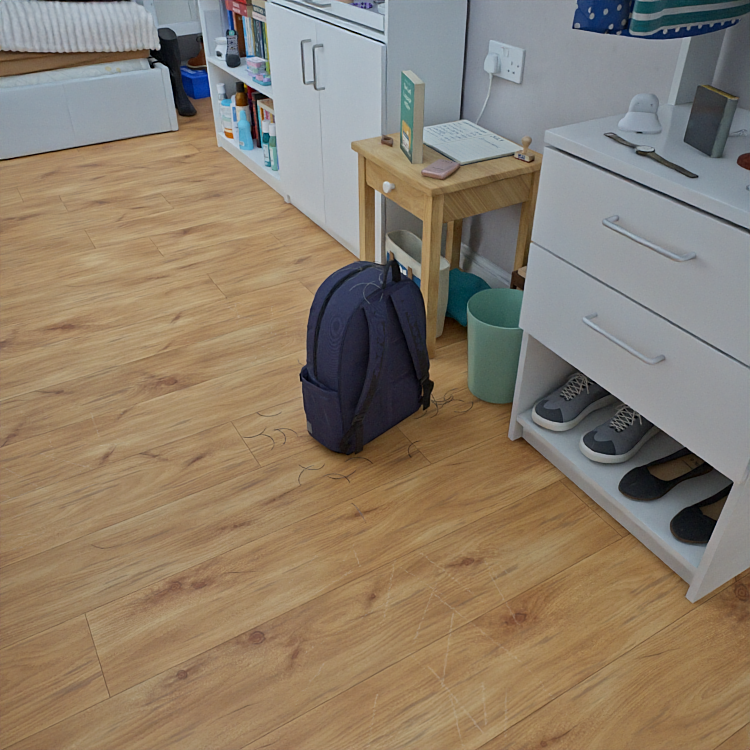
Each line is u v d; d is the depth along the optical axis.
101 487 1.622
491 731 1.171
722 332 1.095
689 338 1.154
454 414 1.825
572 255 1.331
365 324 1.519
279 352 2.053
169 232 2.698
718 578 1.366
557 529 1.517
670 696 1.218
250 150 3.215
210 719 1.189
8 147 3.301
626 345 1.235
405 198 1.837
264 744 1.156
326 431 1.652
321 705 1.208
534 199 1.902
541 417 1.624
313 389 1.604
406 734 1.168
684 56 1.355
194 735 1.168
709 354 1.129
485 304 1.862
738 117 1.343
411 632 1.319
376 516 1.548
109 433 1.772
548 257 1.391
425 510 1.562
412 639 1.308
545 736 1.164
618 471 1.536
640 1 0.993
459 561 1.450
